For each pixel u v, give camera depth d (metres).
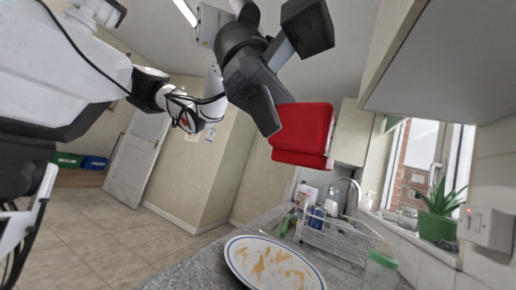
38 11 0.350
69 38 0.373
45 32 0.352
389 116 1.569
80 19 0.416
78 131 0.458
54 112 0.400
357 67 1.609
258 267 0.398
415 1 0.246
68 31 0.382
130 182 2.582
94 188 2.713
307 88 2.238
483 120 0.449
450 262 0.439
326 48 0.213
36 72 0.359
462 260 0.436
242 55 0.202
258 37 0.230
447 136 0.868
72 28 0.393
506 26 0.241
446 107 0.444
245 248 0.458
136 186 2.515
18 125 0.376
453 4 0.235
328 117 0.147
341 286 0.441
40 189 0.436
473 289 0.385
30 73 0.353
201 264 0.357
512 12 0.225
